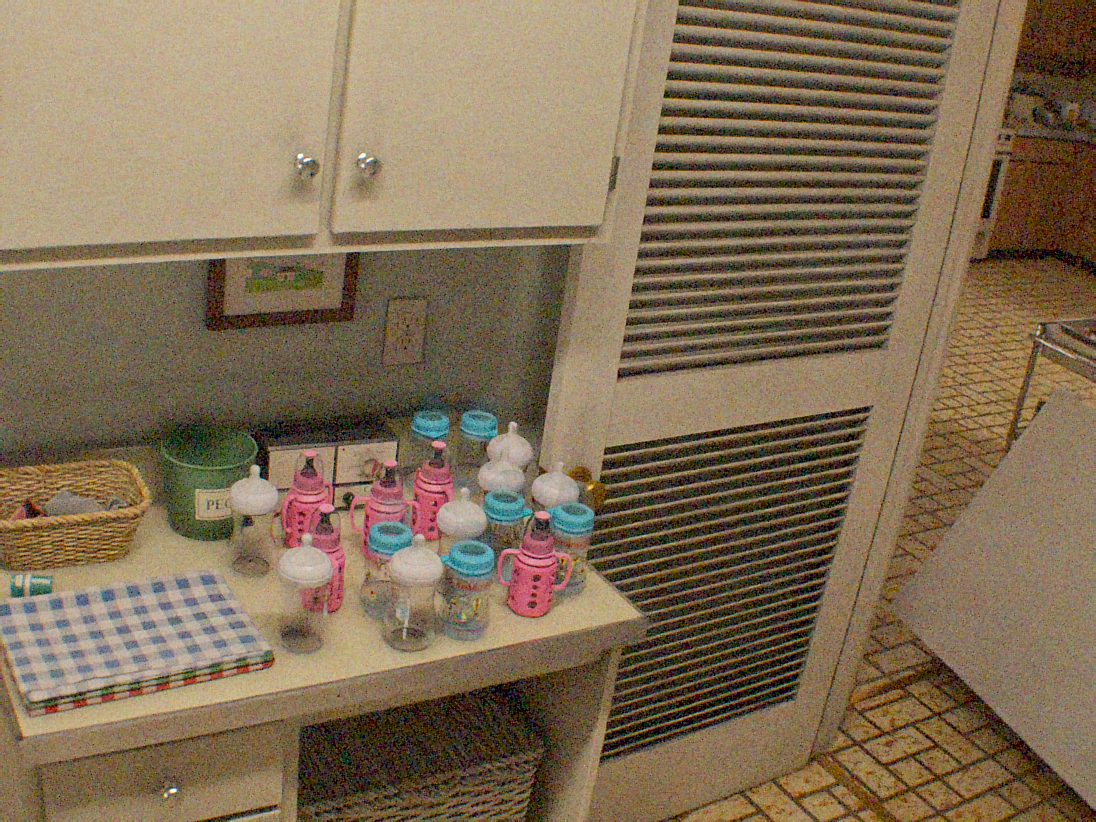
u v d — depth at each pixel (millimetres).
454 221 1696
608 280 2092
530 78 1668
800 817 2880
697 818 2835
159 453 1932
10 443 1814
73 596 1614
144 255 1503
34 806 1489
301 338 2010
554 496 1914
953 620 3297
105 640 1562
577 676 2014
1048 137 8011
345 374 2079
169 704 1511
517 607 1818
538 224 1768
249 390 1997
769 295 2345
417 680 1679
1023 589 3173
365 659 1669
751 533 2766
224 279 1882
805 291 2388
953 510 4561
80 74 1358
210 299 1882
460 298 2138
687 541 2462
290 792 1701
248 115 1486
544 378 2298
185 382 1932
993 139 2664
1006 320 6984
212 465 1964
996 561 3280
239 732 1595
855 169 2346
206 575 1722
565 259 2219
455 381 2200
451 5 1566
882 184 2400
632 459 2326
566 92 1705
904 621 3419
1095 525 3092
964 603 3296
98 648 1543
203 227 1513
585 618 1843
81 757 1485
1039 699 2983
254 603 1748
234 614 1667
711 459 2437
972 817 2941
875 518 2781
